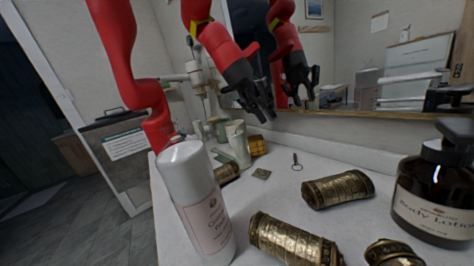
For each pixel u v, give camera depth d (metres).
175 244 0.253
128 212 1.350
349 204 0.250
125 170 0.984
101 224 1.384
